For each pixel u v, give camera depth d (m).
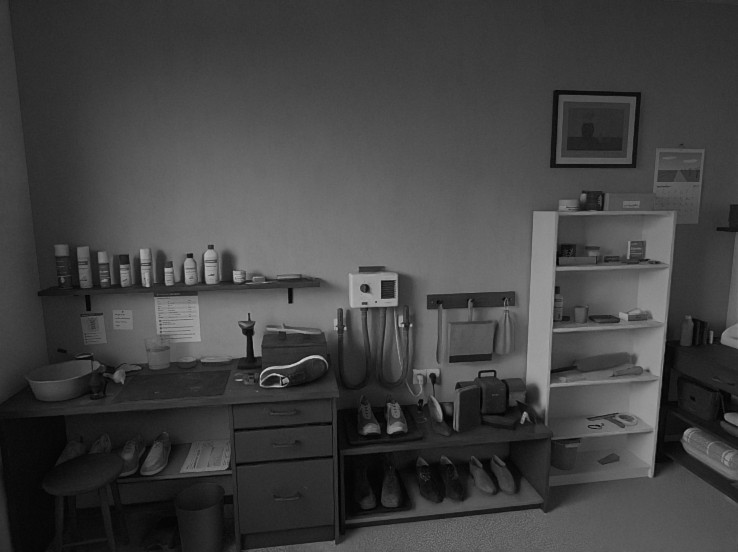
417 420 2.503
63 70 2.209
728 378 2.376
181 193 2.364
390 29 2.393
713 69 2.674
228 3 2.269
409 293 2.610
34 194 2.269
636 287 2.785
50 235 2.306
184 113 2.312
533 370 2.684
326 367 2.156
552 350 2.766
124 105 2.269
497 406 2.521
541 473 2.449
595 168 2.659
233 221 2.420
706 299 2.887
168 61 2.268
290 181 2.432
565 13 2.508
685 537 2.245
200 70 2.294
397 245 2.561
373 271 2.555
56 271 2.334
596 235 2.699
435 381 2.670
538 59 2.523
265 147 2.390
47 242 2.308
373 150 2.469
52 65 2.200
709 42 2.647
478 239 2.622
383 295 2.514
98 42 2.213
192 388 2.101
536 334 2.637
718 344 2.745
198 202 2.382
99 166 2.292
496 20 2.461
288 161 2.416
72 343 2.394
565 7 2.503
